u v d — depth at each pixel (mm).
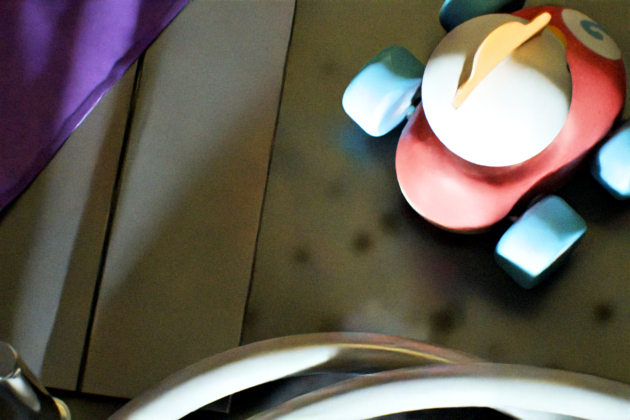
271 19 664
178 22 665
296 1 667
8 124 654
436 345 620
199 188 646
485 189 611
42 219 644
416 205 628
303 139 656
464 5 639
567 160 620
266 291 640
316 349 615
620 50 662
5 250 641
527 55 572
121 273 637
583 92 614
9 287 637
